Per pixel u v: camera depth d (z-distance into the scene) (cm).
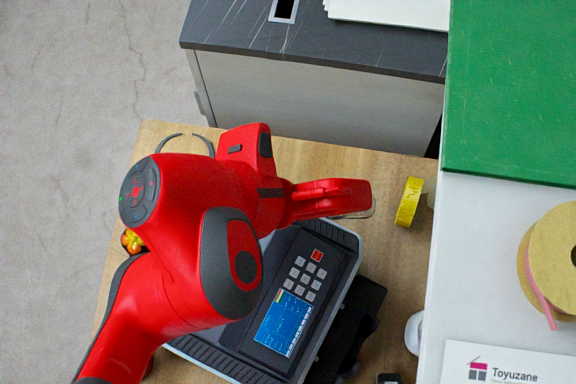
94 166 189.2
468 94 52.0
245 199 65.8
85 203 185.2
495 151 50.6
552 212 46.9
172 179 57.7
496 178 50.8
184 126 114.3
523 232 49.6
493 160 50.3
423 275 109.5
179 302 59.2
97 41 203.3
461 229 49.2
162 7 209.5
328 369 100.3
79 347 171.4
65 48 201.5
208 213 59.9
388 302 107.5
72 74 198.6
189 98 199.2
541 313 47.6
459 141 50.6
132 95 197.9
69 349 170.8
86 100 196.0
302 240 89.4
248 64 106.7
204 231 59.0
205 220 59.4
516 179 50.9
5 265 176.4
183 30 101.5
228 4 103.8
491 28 54.4
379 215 112.2
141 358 61.4
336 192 70.0
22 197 183.7
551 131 51.6
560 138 51.5
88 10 207.0
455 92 52.0
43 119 192.6
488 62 53.2
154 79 200.3
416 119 118.9
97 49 202.3
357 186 73.9
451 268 48.1
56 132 191.6
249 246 61.7
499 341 46.7
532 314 47.5
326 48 102.6
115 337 59.6
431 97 110.3
